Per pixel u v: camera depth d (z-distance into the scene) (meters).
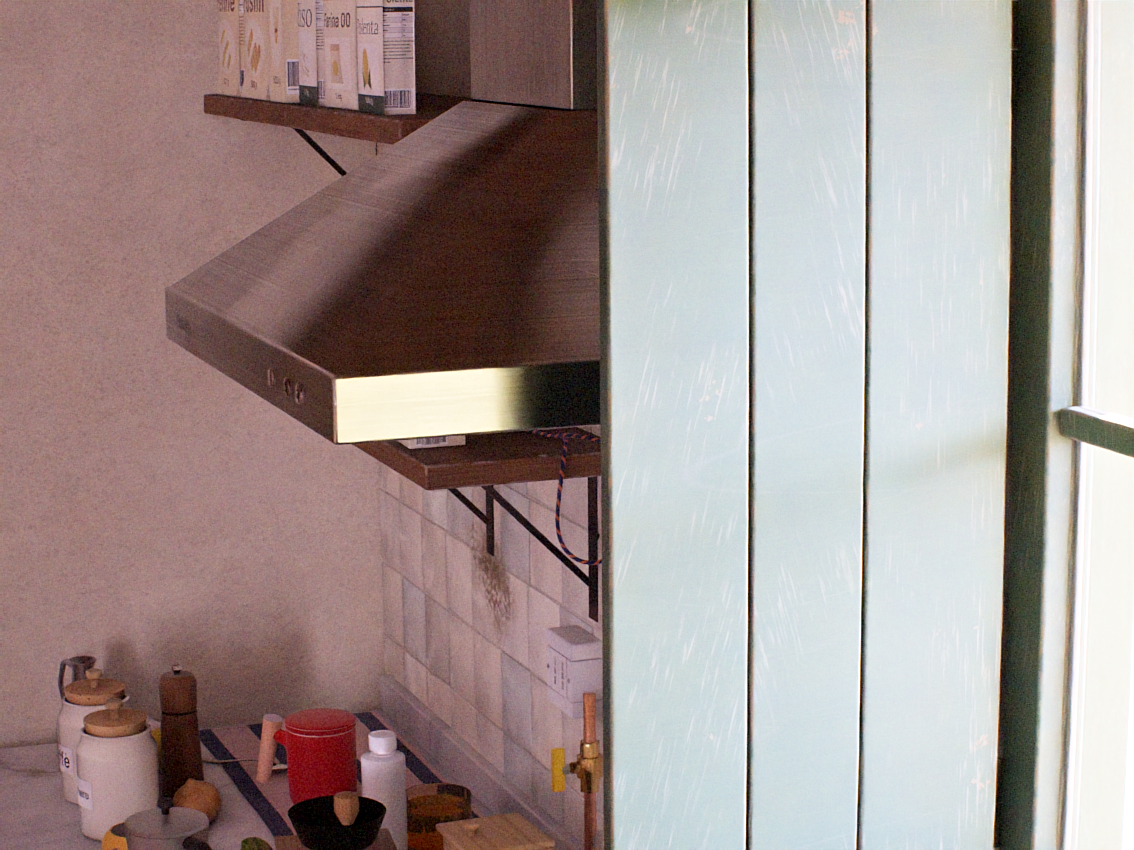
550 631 2.587
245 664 3.296
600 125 1.583
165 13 3.112
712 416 1.638
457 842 2.532
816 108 1.632
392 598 3.299
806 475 1.674
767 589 1.676
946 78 1.668
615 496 1.619
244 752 3.142
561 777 2.520
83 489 3.176
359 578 3.335
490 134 1.952
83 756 2.788
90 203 3.118
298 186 3.214
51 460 3.154
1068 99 1.684
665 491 1.633
